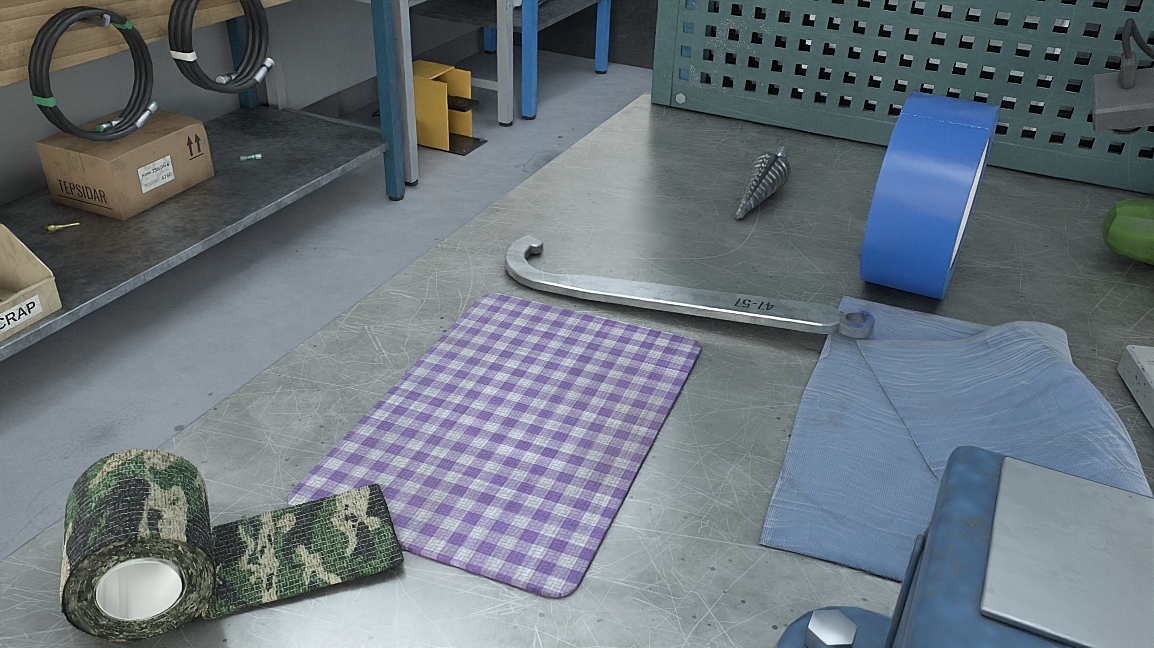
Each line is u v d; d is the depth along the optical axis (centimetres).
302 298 231.1
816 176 74.9
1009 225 68.4
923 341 54.2
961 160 51.9
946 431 47.3
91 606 34.0
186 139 233.8
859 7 76.4
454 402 48.1
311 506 41.3
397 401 48.0
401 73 270.8
